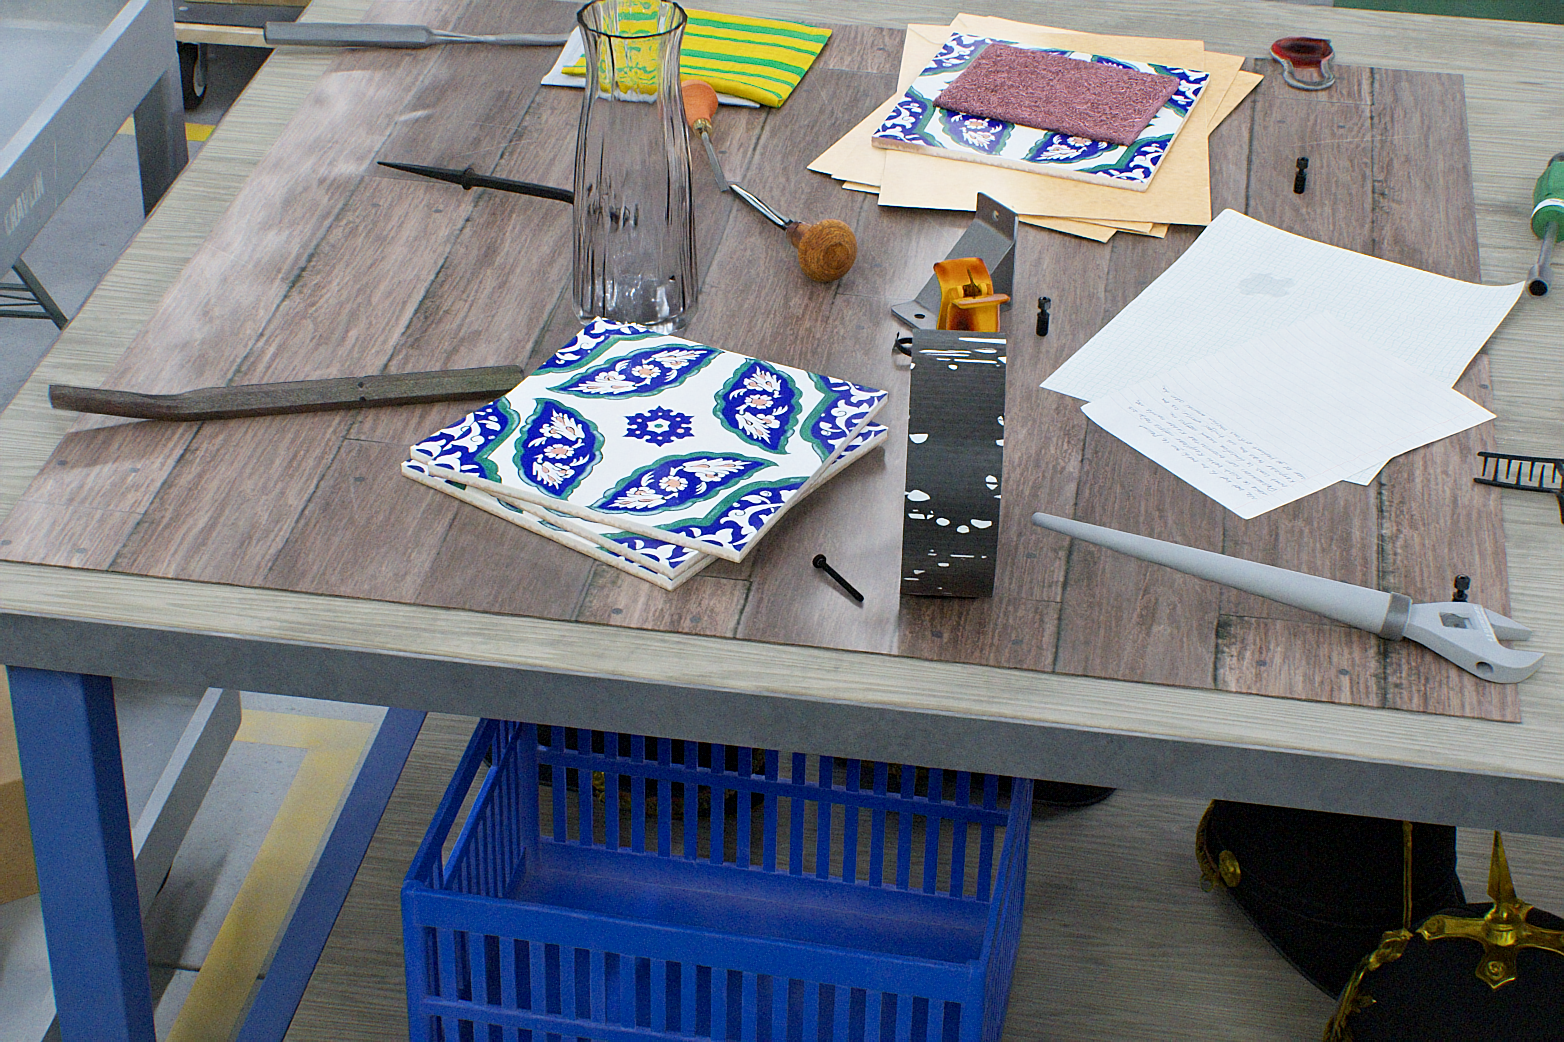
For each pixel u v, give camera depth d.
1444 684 1.569
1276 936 2.250
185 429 1.761
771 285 1.932
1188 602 1.630
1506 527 1.707
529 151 2.094
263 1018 2.225
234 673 1.601
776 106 2.154
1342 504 1.720
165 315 1.879
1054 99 2.136
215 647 1.594
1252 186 2.073
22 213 1.998
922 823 2.412
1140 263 1.971
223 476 1.717
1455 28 2.325
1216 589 1.641
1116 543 1.617
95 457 1.732
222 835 2.708
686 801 2.280
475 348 1.852
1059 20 2.322
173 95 2.294
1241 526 1.697
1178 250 1.988
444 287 1.920
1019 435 1.778
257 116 2.138
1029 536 1.683
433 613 1.608
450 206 2.018
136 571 1.632
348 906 2.308
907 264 1.962
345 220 1.997
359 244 1.968
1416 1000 2.009
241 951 2.573
